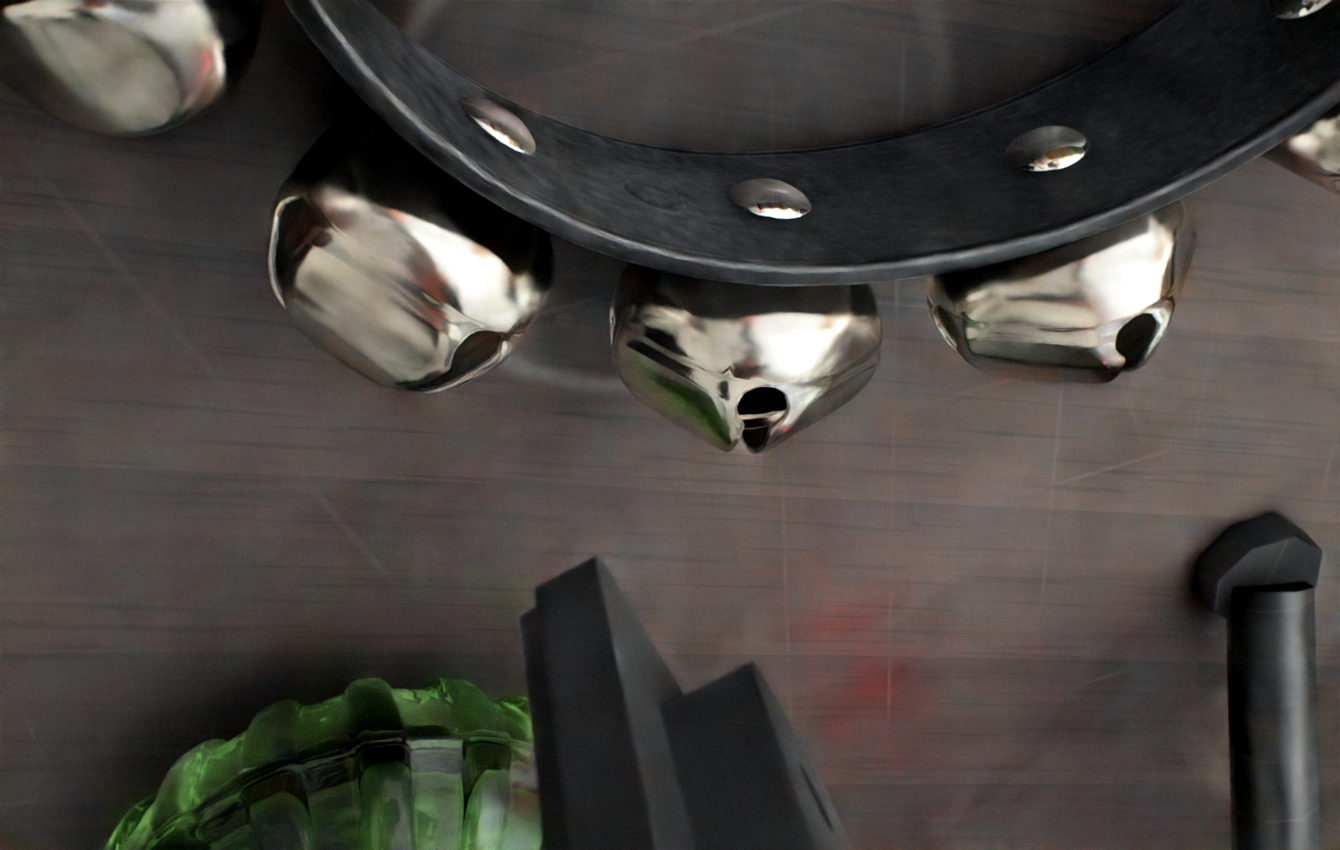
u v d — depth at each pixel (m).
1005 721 0.261
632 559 0.220
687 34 0.178
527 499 0.210
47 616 0.201
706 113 0.184
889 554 0.233
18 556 0.195
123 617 0.204
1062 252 0.177
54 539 0.194
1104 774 0.275
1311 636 0.245
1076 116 0.185
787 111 0.187
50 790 0.217
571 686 0.106
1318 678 0.274
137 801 0.222
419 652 0.220
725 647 0.235
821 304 0.171
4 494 0.189
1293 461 0.243
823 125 0.189
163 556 0.200
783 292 0.170
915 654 0.246
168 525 0.197
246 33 0.142
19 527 0.192
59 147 0.168
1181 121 0.177
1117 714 0.267
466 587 0.215
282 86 0.170
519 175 0.154
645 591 0.224
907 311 0.208
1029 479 0.231
